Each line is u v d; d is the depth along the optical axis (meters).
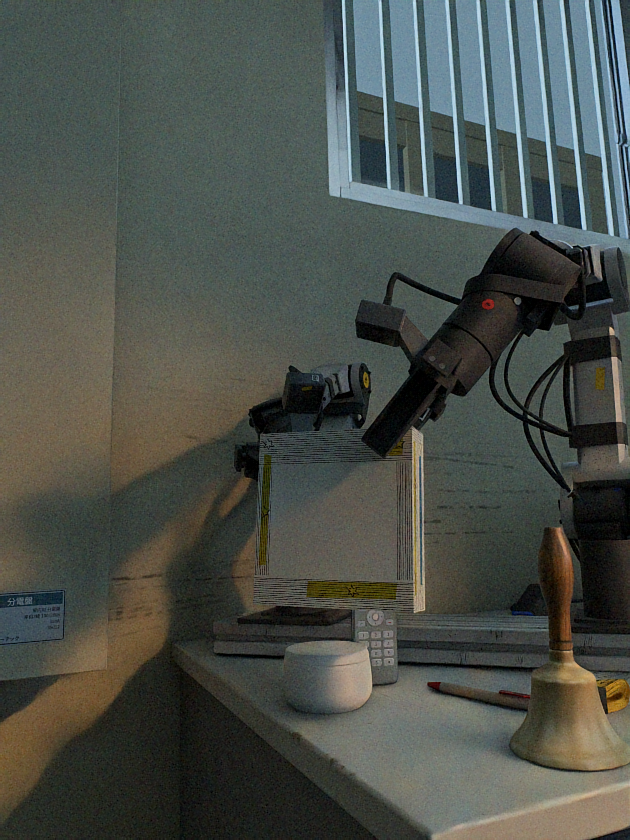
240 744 0.685
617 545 0.725
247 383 1.095
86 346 0.832
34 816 0.874
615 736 0.452
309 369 1.146
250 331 1.113
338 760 0.461
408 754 0.469
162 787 0.943
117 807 0.916
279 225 1.168
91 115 0.883
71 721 0.910
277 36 1.231
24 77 0.854
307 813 0.520
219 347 1.086
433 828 0.355
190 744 0.886
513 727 0.523
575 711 0.449
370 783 0.418
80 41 0.893
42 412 0.798
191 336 1.069
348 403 1.059
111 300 0.854
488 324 0.561
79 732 0.912
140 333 1.036
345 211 1.230
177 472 1.025
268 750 0.607
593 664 0.693
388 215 1.269
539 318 0.572
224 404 1.073
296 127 1.216
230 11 1.198
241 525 1.052
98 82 0.894
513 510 1.276
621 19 1.699
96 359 0.834
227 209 1.132
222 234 1.121
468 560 1.216
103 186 0.874
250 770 0.652
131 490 0.992
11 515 0.766
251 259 1.135
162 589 0.987
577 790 0.398
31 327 0.809
